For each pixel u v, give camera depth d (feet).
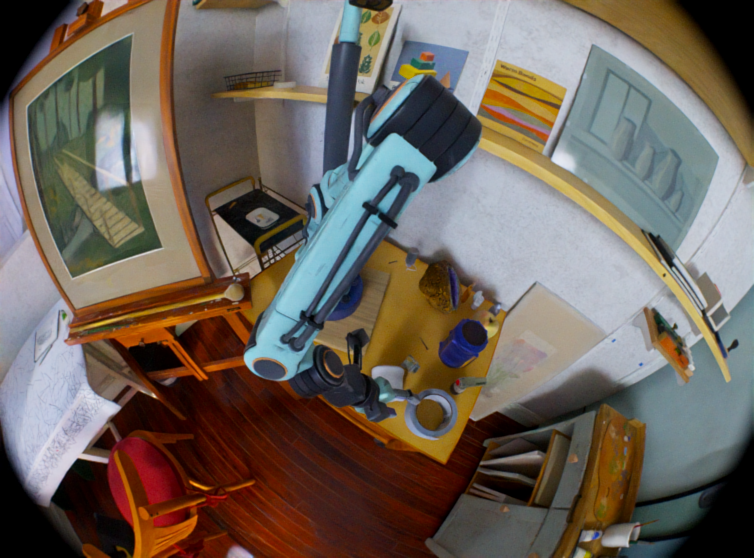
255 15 1.563
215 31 1.371
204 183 2.879
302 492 2.405
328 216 0.471
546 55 0.841
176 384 3.002
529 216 1.740
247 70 2.224
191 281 1.553
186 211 1.256
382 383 0.925
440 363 1.811
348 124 1.231
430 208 2.328
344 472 2.755
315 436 3.089
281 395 3.441
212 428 2.733
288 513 2.101
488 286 2.445
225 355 3.667
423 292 2.154
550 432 2.014
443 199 2.178
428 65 1.351
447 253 2.536
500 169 1.669
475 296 2.144
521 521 1.132
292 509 2.166
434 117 0.363
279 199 3.868
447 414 1.453
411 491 2.625
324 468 2.751
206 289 1.621
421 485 2.704
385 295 2.205
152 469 1.059
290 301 0.500
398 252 2.638
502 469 2.474
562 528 0.672
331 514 2.222
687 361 0.677
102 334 1.031
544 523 0.883
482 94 1.327
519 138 1.302
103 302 1.151
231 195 3.475
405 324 2.023
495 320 1.906
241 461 2.513
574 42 0.623
